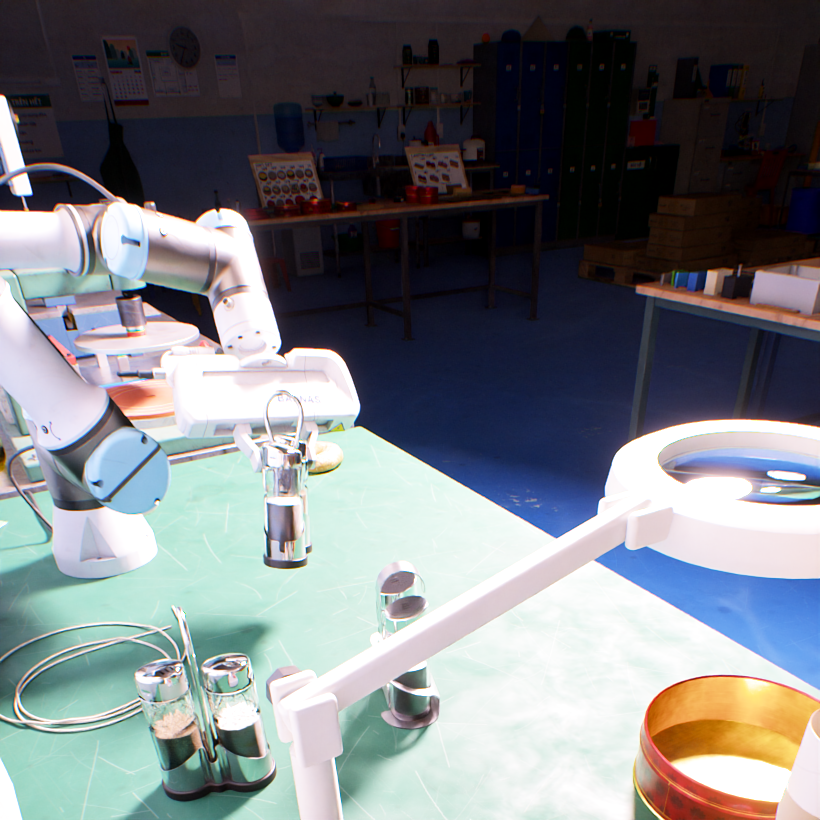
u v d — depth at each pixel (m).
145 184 7.261
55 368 0.778
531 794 0.668
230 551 1.055
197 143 7.297
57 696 0.800
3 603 0.957
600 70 8.373
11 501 1.214
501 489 3.489
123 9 6.562
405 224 5.359
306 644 0.866
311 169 5.402
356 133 7.917
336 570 1.004
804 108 10.199
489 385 4.793
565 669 0.815
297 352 0.849
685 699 0.712
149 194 7.316
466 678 0.807
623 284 7.244
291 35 7.229
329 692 0.383
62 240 0.814
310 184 5.406
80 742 0.740
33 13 6.306
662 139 9.565
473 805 0.660
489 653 0.842
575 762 0.699
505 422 4.226
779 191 10.838
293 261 8.002
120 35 6.637
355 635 0.878
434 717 0.754
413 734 0.737
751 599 2.668
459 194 5.760
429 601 0.934
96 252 0.834
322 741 0.385
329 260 8.420
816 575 0.418
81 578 1.004
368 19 7.449
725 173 9.560
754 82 9.858
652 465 0.471
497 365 5.158
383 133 8.040
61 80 6.598
